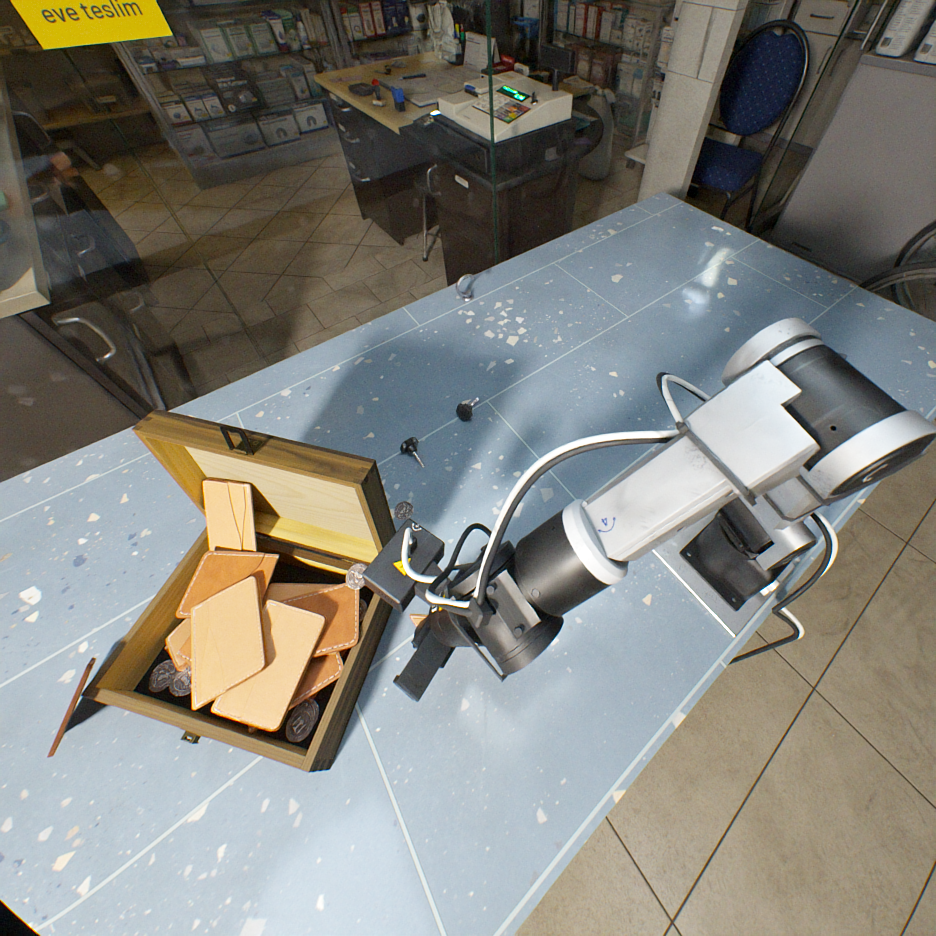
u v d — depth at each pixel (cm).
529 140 140.0
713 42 127.0
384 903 39.6
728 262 103.2
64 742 47.1
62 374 88.6
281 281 227.3
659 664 50.8
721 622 52.8
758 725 108.3
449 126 144.9
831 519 62.1
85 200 182.8
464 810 43.1
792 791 100.9
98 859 41.6
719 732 107.4
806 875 92.9
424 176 204.7
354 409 75.4
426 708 48.3
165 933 38.7
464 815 42.9
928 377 79.3
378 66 220.4
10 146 118.1
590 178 297.8
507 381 79.4
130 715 48.4
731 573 52.9
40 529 62.0
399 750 46.0
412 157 220.5
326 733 42.5
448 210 174.5
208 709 47.8
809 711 110.1
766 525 43.8
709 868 93.4
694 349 84.4
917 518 142.5
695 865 93.6
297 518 54.5
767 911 89.8
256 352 193.6
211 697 42.8
